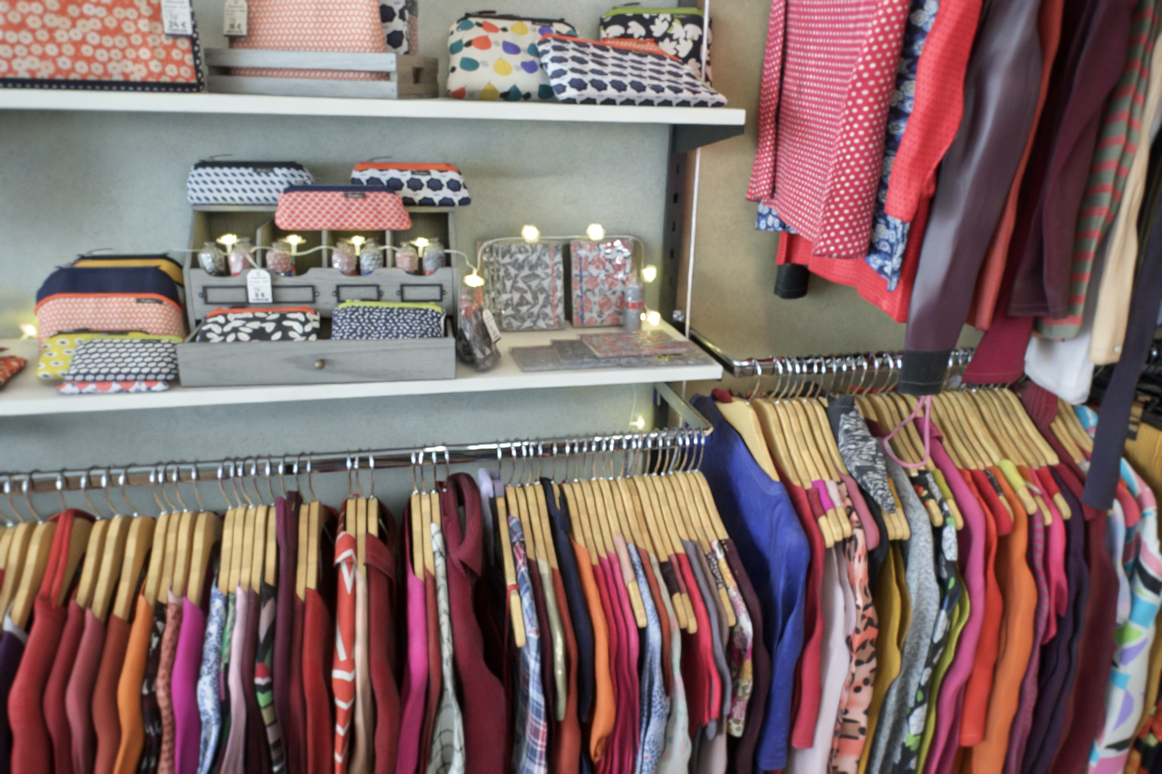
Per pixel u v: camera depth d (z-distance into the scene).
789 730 1.351
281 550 1.184
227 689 1.077
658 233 1.550
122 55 1.037
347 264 1.266
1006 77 1.025
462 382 1.225
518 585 1.222
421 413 1.555
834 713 1.309
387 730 1.114
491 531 1.318
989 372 1.226
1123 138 1.100
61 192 1.301
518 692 1.284
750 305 1.642
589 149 1.471
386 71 1.116
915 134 1.019
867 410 1.408
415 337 1.214
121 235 1.341
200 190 1.276
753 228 1.591
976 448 1.395
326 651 1.178
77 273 1.206
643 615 1.208
